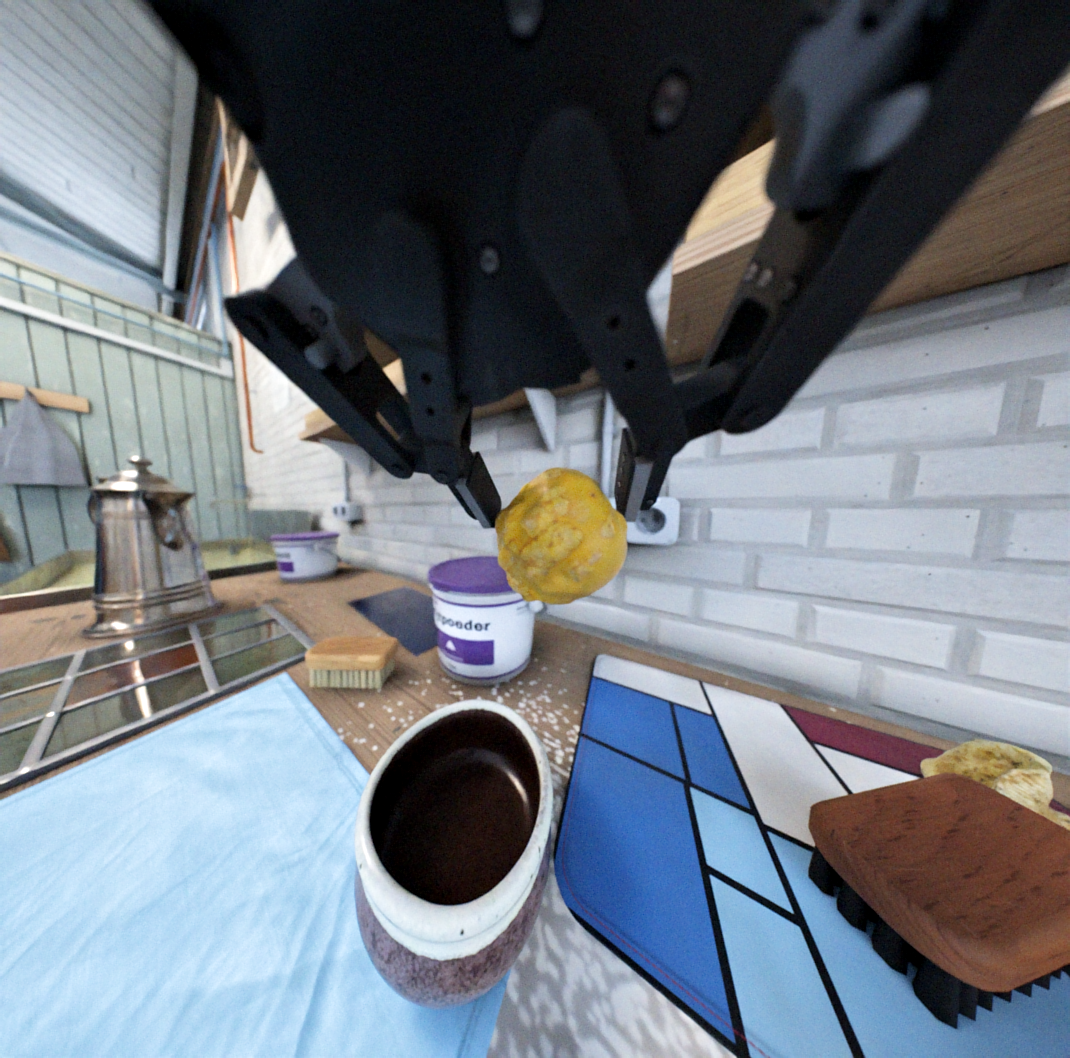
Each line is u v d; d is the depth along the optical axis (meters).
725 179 0.199
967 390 0.226
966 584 0.234
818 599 0.289
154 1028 0.101
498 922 0.098
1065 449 0.204
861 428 0.261
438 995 0.093
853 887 0.122
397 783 0.168
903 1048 0.098
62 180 1.913
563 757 0.214
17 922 0.126
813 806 0.145
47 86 1.479
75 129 1.638
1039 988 0.111
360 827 0.118
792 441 0.289
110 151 1.720
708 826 0.166
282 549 0.681
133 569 0.418
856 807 0.142
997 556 0.225
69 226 2.094
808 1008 0.106
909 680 0.256
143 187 1.894
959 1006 0.105
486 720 0.202
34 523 1.265
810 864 0.144
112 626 0.406
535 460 0.482
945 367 0.231
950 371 0.230
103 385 1.402
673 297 0.231
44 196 2.032
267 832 0.162
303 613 0.498
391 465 0.091
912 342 0.240
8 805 0.176
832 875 0.136
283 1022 0.102
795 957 0.118
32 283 1.229
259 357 1.454
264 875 0.143
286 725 0.241
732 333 0.059
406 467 0.091
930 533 0.243
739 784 0.192
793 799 0.182
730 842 0.158
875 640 0.267
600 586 0.093
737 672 0.336
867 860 0.121
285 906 0.132
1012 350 0.213
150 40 1.291
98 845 0.155
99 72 1.408
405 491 0.734
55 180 1.919
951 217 0.167
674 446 0.066
